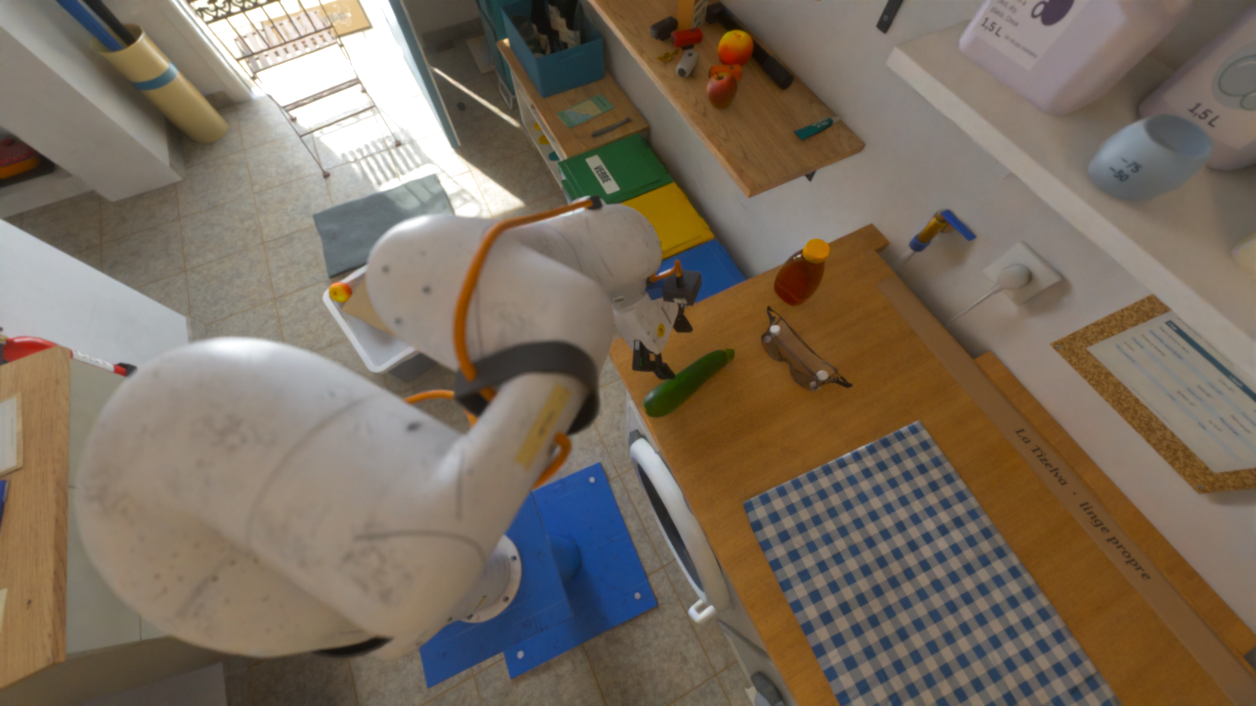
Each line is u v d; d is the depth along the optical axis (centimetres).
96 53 199.9
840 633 64.5
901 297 88.4
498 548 66.3
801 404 79.3
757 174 86.1
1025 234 70.3
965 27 53.1
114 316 148.8
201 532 19.9
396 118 239.7
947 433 77.1
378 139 233.1
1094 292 65.3
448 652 63.8
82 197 216.8
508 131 235.4
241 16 278.1
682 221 152.0
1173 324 58.1
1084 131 45.7
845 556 68.7
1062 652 63.4
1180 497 66.2
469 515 17.6
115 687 99.4
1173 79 43.5
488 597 58.2
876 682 62.1
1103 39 40.5
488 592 57.2
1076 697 61.3
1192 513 65.7
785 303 87.9
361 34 270.3
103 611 78.0
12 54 163.0
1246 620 65.1
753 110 93.6
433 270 22.6
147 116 215.7
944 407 79.0
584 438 167.3
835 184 101.3
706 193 156.2
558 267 24.2
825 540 69.7
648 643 140.2
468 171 223.8
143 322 159.1
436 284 22.5
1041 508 72.0
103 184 208.0
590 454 164.8
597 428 168.9
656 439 76.8
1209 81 40.8
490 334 22.2
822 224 110.5
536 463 21.2
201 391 18.1
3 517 76.3
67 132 187.4
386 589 16.2
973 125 47.7
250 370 19.0
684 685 135.7
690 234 149.7
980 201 74.4
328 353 182.0
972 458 75.3
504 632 64.8
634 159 164.1
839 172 98.8
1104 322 64.9
